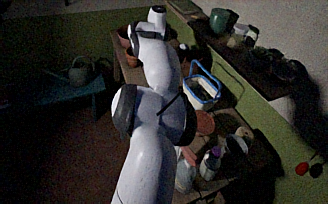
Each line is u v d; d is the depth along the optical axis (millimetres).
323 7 622
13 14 1324
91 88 1571
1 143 1535
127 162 358
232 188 983
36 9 1363
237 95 1016
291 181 778
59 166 1425
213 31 965
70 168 1419
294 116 743
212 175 705
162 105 431
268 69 772
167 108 430
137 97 431
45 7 1378
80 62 1599
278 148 819
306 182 723
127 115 404
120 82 1920
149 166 330
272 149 847
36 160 1448
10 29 1364
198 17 1109
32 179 1344
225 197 1043
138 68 1251
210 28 974
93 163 1458
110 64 1853
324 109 646
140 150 349
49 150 1515
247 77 725
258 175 933
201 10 1249
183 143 422
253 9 874
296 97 729
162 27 788
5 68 1491
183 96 476
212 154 681
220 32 959
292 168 769
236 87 1018
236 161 738
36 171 1387
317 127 671
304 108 705
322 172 669
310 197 714
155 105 426
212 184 723
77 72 1502
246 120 973
